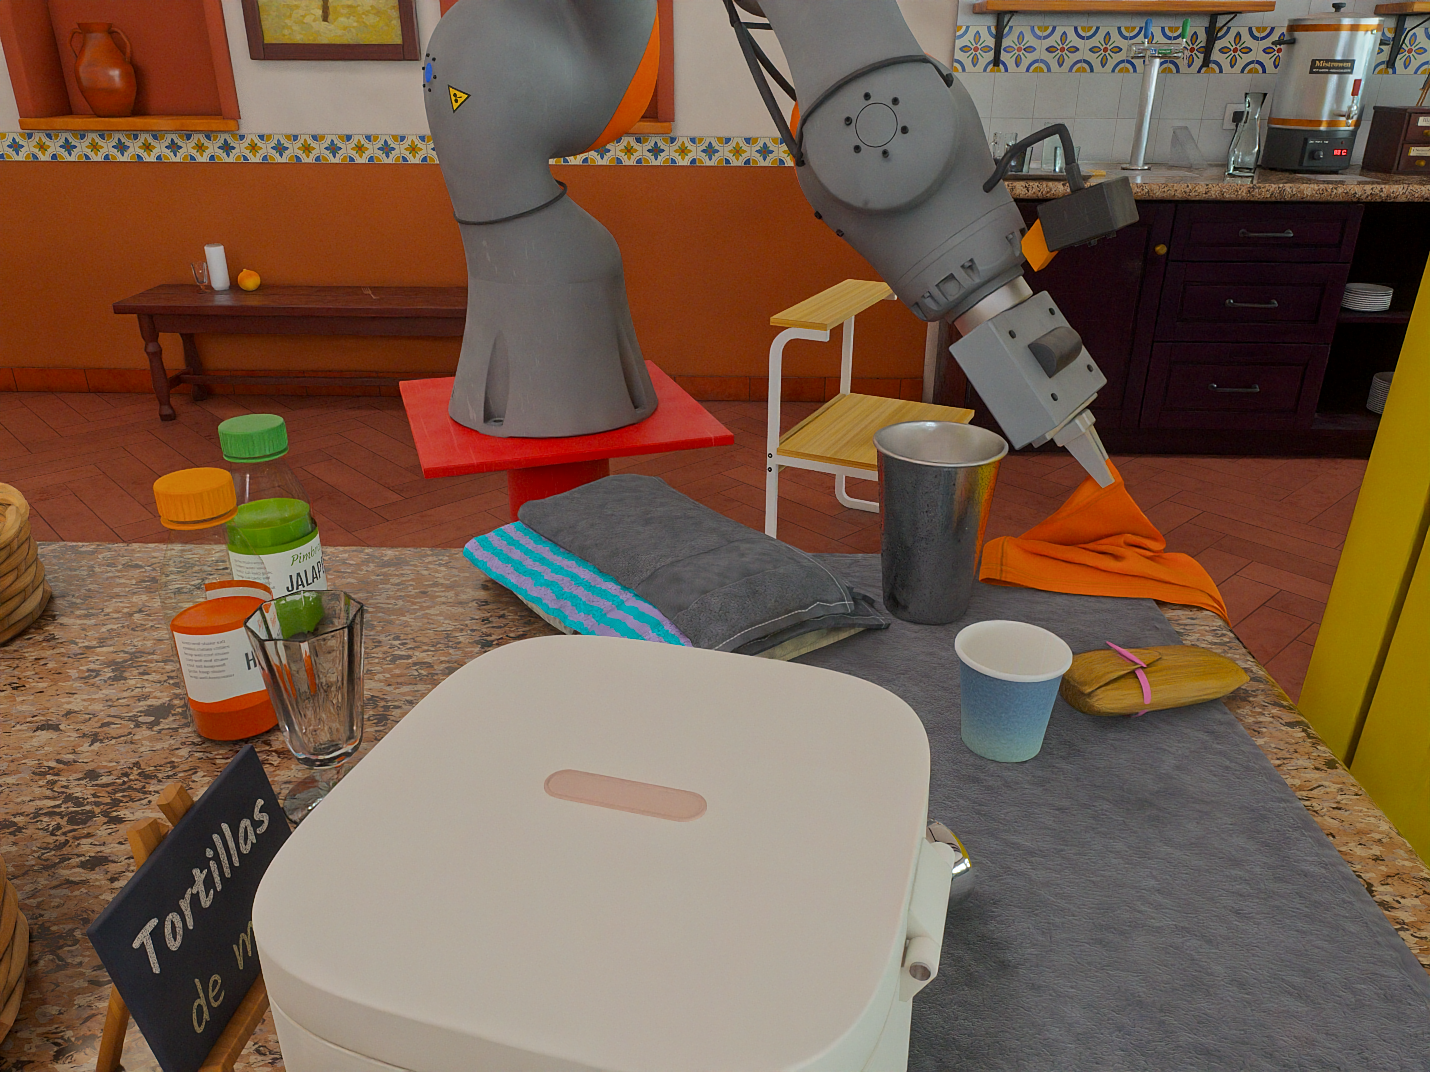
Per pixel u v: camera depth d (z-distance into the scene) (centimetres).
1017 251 74.2
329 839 32.1
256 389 437.0
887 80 68.4
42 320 429.2
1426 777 85.3
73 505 330.8
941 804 55.6
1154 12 362.2
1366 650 85.5
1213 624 74.2
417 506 331.2
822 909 29.3
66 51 408.4
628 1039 25.5
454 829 32.4
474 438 115.4
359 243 412.8
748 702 38.5
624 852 31.4
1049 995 44.4
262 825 40.0
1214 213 335.5
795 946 28.1
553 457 111.1
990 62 379.0
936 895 31.7
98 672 67.9
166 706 64.4
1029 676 55.6
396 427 400.8
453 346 428.3
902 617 73.4
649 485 80.5
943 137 69.2
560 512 76.2
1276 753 60.5
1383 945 46.9
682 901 29.6
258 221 410.6
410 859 31.2
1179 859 51.9
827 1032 25.6
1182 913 48.6
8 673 67.7
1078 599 76.6
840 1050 25.5
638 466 364.0
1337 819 55.3
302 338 428.9
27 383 439.0
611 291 116.5
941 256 73.5
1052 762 59.0
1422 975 45.4
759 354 425.8
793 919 28.9
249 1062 41.8
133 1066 41.6
